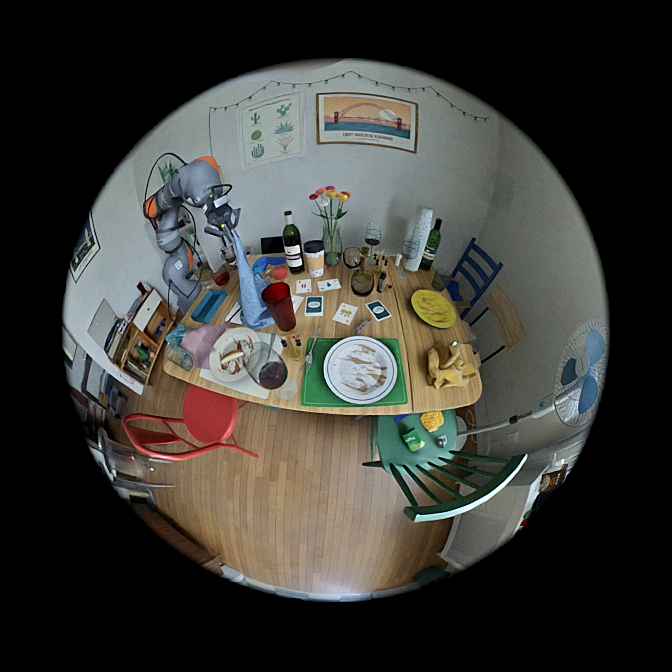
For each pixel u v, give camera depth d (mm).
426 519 137
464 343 507
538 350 447
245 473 756
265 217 1065
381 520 555
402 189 828
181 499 381
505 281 745
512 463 164
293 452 897
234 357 472
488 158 319
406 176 736
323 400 419
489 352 942
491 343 927
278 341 527
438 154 511
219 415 626
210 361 454
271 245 1185
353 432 988
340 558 301
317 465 848
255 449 883
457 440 835
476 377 436
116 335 519
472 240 935
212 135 309
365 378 447
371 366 468
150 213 235
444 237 1066
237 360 475
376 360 478
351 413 404
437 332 551
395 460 528
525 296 562
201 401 655
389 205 952
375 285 694
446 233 1032
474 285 1019
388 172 739
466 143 316
